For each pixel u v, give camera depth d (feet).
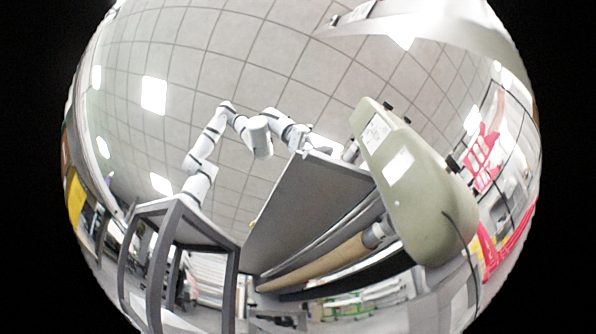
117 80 4.721
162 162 8.936
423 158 1.093
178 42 4.847
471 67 5.240
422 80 6.432
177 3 3.450
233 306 1.270
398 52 5.716
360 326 4.371
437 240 0.794
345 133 8.317
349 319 7.738
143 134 7.483
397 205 1.182
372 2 0.963
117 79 4.679
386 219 1.406
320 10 4.786
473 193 1.560
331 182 1.817
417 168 1.116
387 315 5.082
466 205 0.897
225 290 1.405
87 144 1.041
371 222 2.397
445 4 0.267
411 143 1.256
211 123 2.966
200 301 10.315
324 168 1.688
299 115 7.654
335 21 2.083
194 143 8.240
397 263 1.727
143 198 11.791
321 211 2.152
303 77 6.588
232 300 1.324
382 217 1.394
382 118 1.749
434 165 0.992
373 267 2.072
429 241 0.844
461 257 1.158
